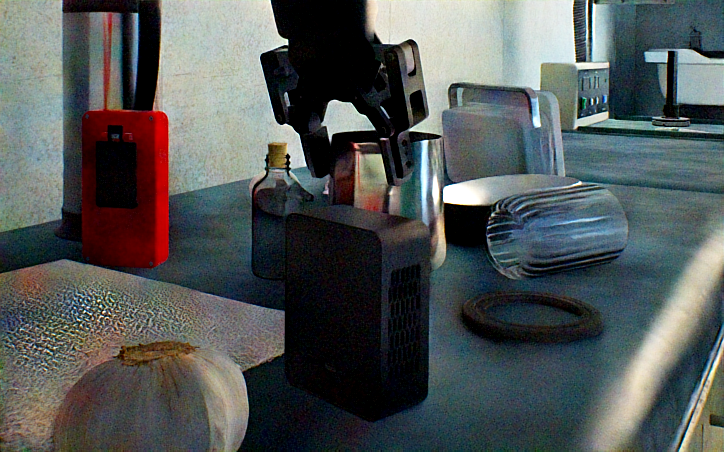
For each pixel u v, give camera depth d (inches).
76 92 29.04
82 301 21.12
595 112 77.67
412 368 15.64
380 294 14.96
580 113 73.10
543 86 73.22
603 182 44.51
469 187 33.31
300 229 16.54
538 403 16.12
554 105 36.71
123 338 18.44
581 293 23.40
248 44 45.70
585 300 22.75
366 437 14.66
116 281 22.67
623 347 19.23
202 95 42.50
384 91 23.58
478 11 74.80
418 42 64.24
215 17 43.22
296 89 24.62
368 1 23.01
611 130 70.19
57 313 20.17
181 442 9.73
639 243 29.50
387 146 23.29
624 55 126.78
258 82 46.59
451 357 18.48
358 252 15.36
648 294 23.36
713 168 48.37
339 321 15.77
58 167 34.71
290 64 24.88
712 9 127.52
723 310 26.94
